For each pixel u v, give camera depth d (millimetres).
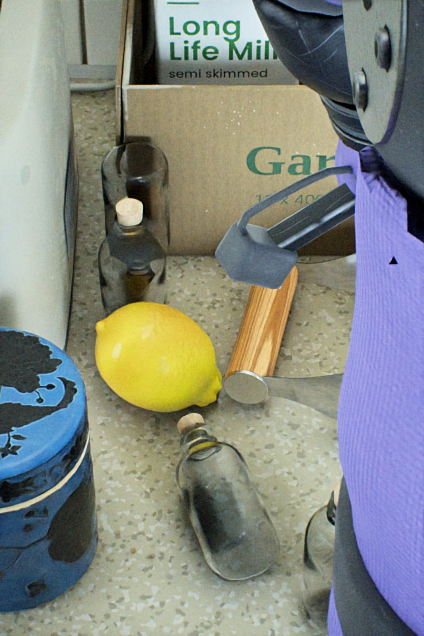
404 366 202
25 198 822
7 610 818
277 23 523
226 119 935
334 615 246
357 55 200
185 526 861
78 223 1037
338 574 237
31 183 825
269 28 529
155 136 944
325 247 1008
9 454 748
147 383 880
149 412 920
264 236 601
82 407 772
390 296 200
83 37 1136
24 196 820
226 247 601
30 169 821
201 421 882
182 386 885
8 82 832
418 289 190
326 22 522
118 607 823
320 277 973
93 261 1011
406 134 180
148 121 936
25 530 775
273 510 869
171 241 1004
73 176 987
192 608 823
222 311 979
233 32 956
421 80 172
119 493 878
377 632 221
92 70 1150
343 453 223
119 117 936
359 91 194
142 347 875
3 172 801
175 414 919
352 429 218
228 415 918
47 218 861
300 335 964
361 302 216
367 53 192
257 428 911
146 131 941
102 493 878
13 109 816
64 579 822
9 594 808
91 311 979
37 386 779
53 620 817
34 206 834
